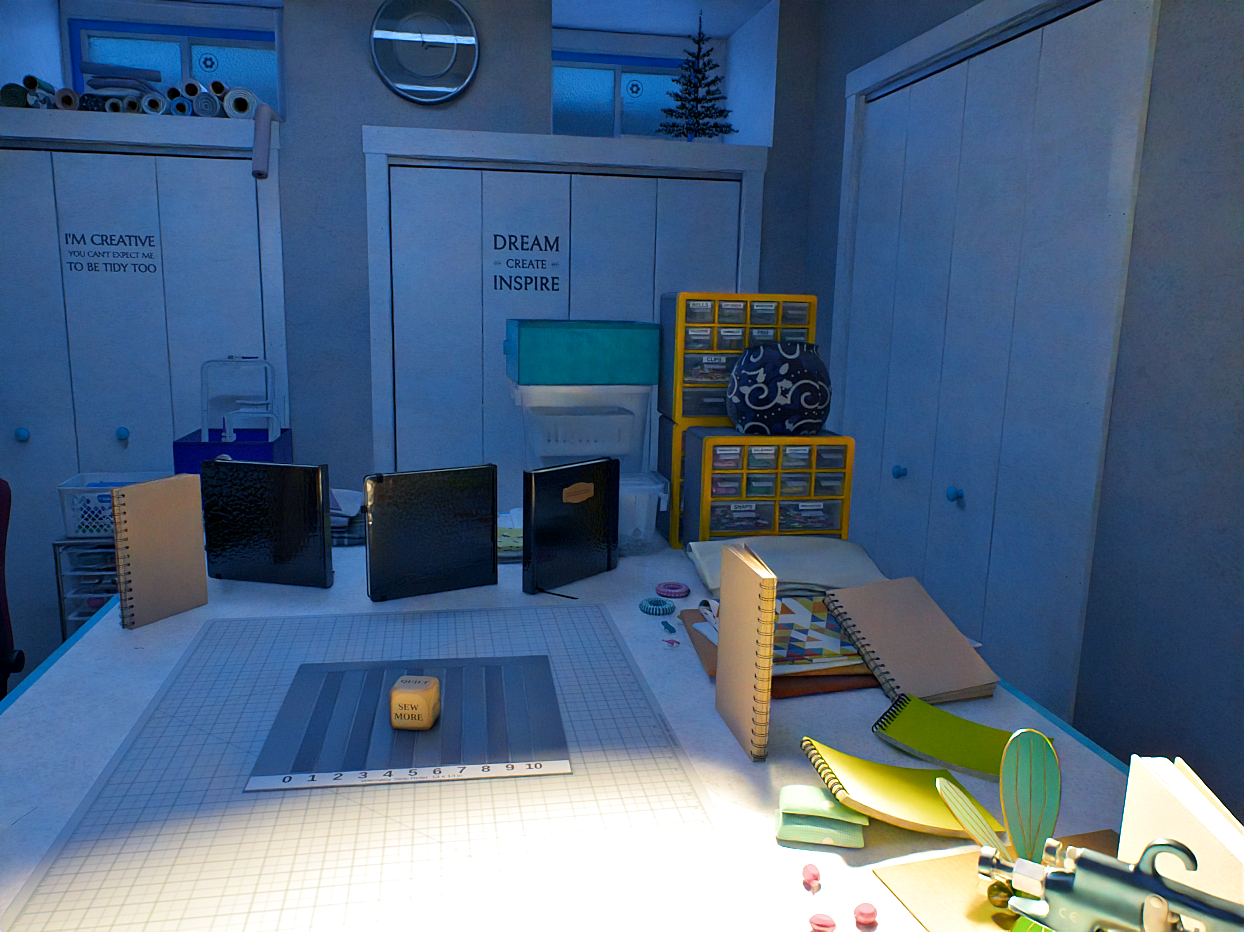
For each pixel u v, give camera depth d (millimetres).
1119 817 928
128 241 2970
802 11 3185
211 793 931
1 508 2051
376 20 2917
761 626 991
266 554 1589
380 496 1488
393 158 3061
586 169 3174
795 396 1697
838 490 1737
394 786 951
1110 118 1830
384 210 3060
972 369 2320
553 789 952
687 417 1827
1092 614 1882
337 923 744
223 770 975
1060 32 1975
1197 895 396
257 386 3121
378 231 3069
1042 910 439
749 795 954
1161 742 1703
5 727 1065
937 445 2490
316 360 3127
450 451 3274
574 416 1918
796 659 1221
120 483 2888
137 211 2958
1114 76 1818
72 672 1220
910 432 2634
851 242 2978
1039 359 2058
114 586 2792
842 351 3049
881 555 2820
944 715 1120
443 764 994
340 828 875
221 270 3034
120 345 3024
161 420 3089
